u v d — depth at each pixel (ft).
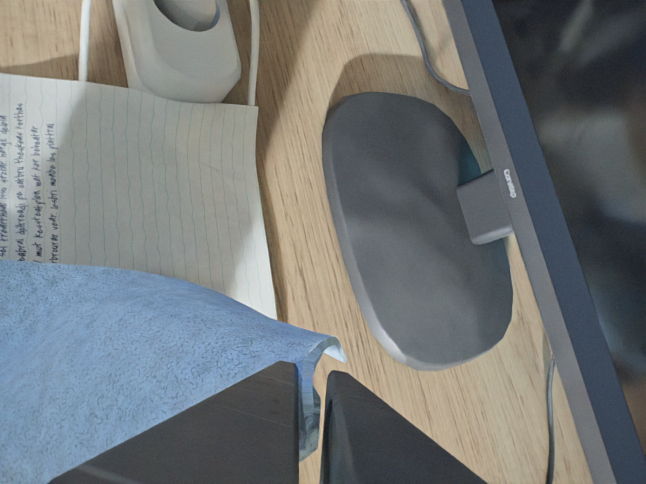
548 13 0.976
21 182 0.792
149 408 0.411
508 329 1.372
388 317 1.097
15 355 0.638
